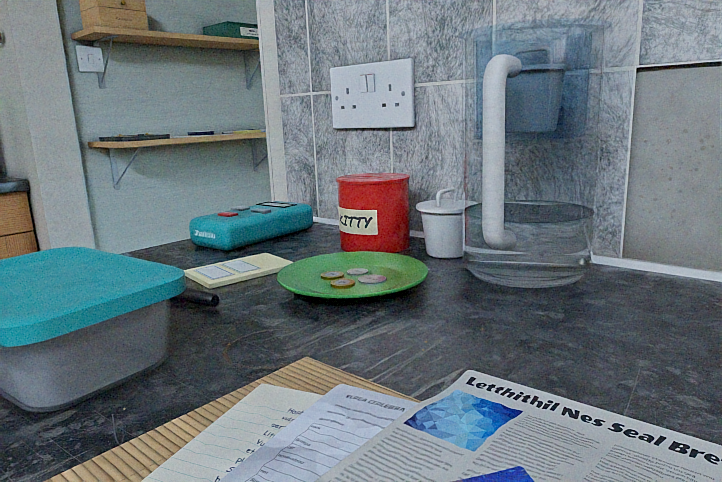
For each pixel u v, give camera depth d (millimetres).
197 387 347
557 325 421
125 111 1977
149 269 388
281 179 925
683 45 491
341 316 459
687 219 524
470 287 519
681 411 297
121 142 1718
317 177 853
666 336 392
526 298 483
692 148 509
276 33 848
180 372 369
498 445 263
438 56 664
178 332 439
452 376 347
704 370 341
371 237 649
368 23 725
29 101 1699
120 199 2006
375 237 649
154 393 342
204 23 2165
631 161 548
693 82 498
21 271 403
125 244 2043
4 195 1780
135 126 2012
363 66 734
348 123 773
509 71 426
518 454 254
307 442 274
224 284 556
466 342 397
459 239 613
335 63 779
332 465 255
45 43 1711
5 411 327
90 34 1730
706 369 342
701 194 512
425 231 628
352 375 345
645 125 532
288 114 868
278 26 842
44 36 1706
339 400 313
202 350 403
